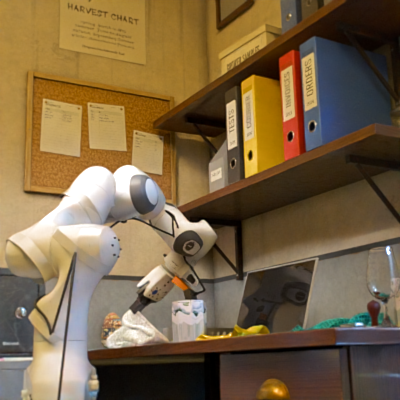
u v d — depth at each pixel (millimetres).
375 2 1883
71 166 2645
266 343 1413
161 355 1797
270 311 2093
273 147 2206
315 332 1287
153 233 2772
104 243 1505
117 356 2021
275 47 2135
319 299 2292
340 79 1990
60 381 1360
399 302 1410
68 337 1481
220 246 2844
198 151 2956
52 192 2579
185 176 2899
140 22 2941
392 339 1308
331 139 1925
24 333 2107
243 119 2250
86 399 1422
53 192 2581
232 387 1565
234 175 2265
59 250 1511
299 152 1986
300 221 2414
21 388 1852
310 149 1943
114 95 2798
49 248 1518
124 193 1801
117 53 2855
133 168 1931
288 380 1398
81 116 2708
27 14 2696
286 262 2460
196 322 1763
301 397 1359
